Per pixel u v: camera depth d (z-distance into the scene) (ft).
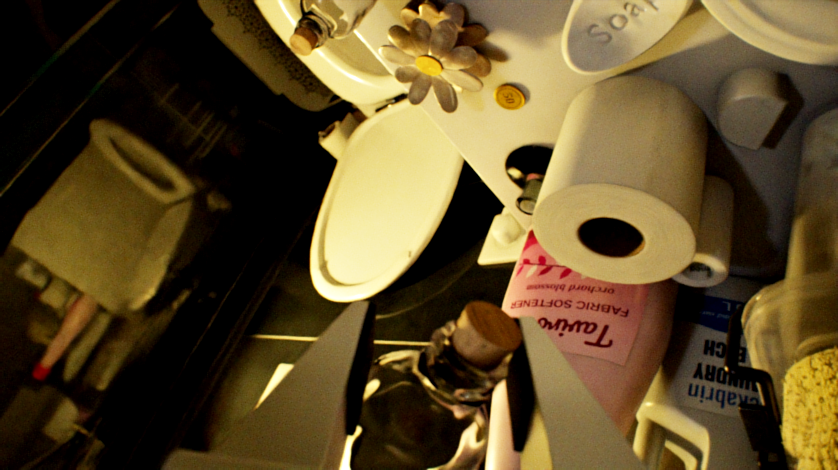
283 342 3.223
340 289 2.928
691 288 1.532
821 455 0.657
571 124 1.167
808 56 0.765
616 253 1.153
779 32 0.754
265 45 4.594
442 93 1.298
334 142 3.985
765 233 1.339
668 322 1.330
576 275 1.401
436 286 2.578
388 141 3.381
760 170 1.188
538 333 0.428
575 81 1.210
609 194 0.997
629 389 1.234
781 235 1.320
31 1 5.012
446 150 2.874
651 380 1.307
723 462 1.224
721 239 1.164
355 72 3.482
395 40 1.197
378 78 3.459
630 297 1.307
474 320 0.396
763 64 0.981
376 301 2.838
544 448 0.317
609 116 1.083
